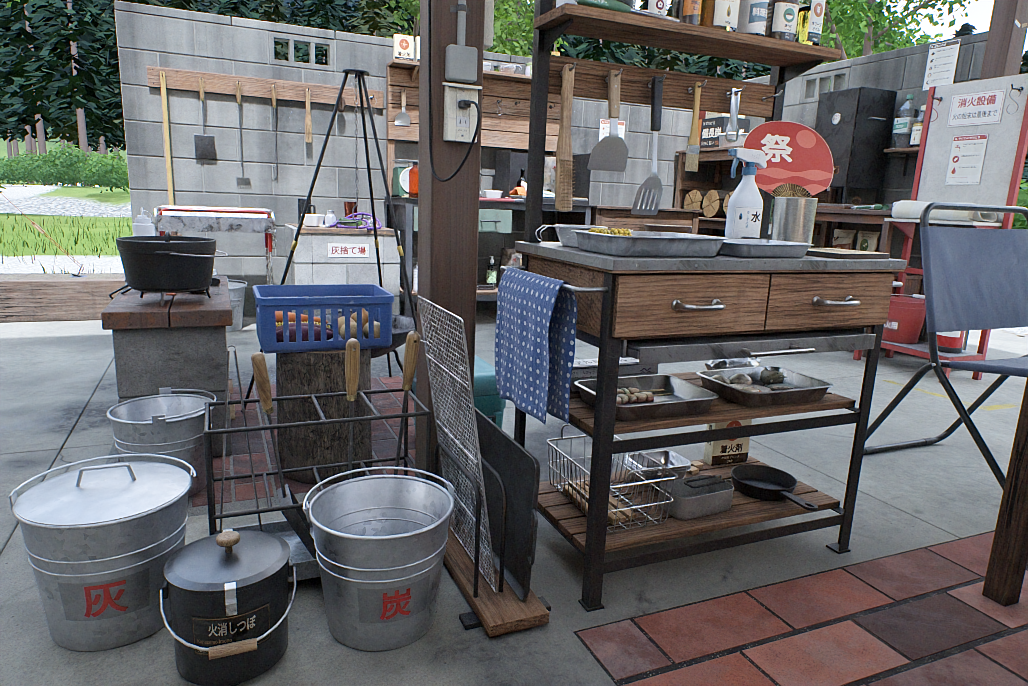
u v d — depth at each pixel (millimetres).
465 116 1518
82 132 47301
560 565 1555
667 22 1435
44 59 47019
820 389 1586
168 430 1702
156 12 3862
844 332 1542
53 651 1205
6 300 3881
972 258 2109
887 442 2494
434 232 1581
